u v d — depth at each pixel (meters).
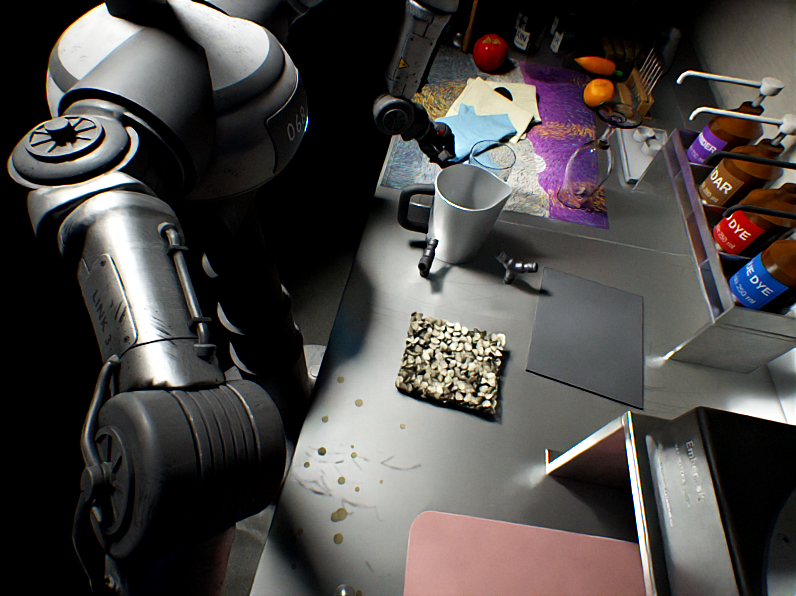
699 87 1.027
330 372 0.611
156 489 0.201
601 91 1.013
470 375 0.605
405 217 0.709
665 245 0.818
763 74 0.854
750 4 0.940
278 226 1.953
